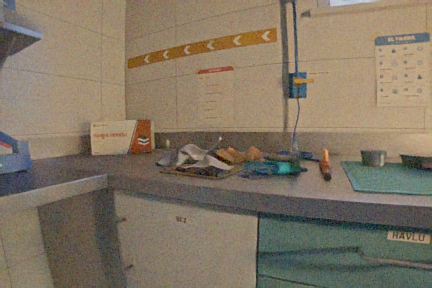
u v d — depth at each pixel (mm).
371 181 456
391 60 813
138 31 1357
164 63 1294
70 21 1062
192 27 1189
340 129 939
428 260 333
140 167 725
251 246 479
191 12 1181
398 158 805
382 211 343
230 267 508
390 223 338
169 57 1272
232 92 1132
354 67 882
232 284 512
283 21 983
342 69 905
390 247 359
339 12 859
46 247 991
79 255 844
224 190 467
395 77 815
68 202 824
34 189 445
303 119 1003
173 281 594
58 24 1008
